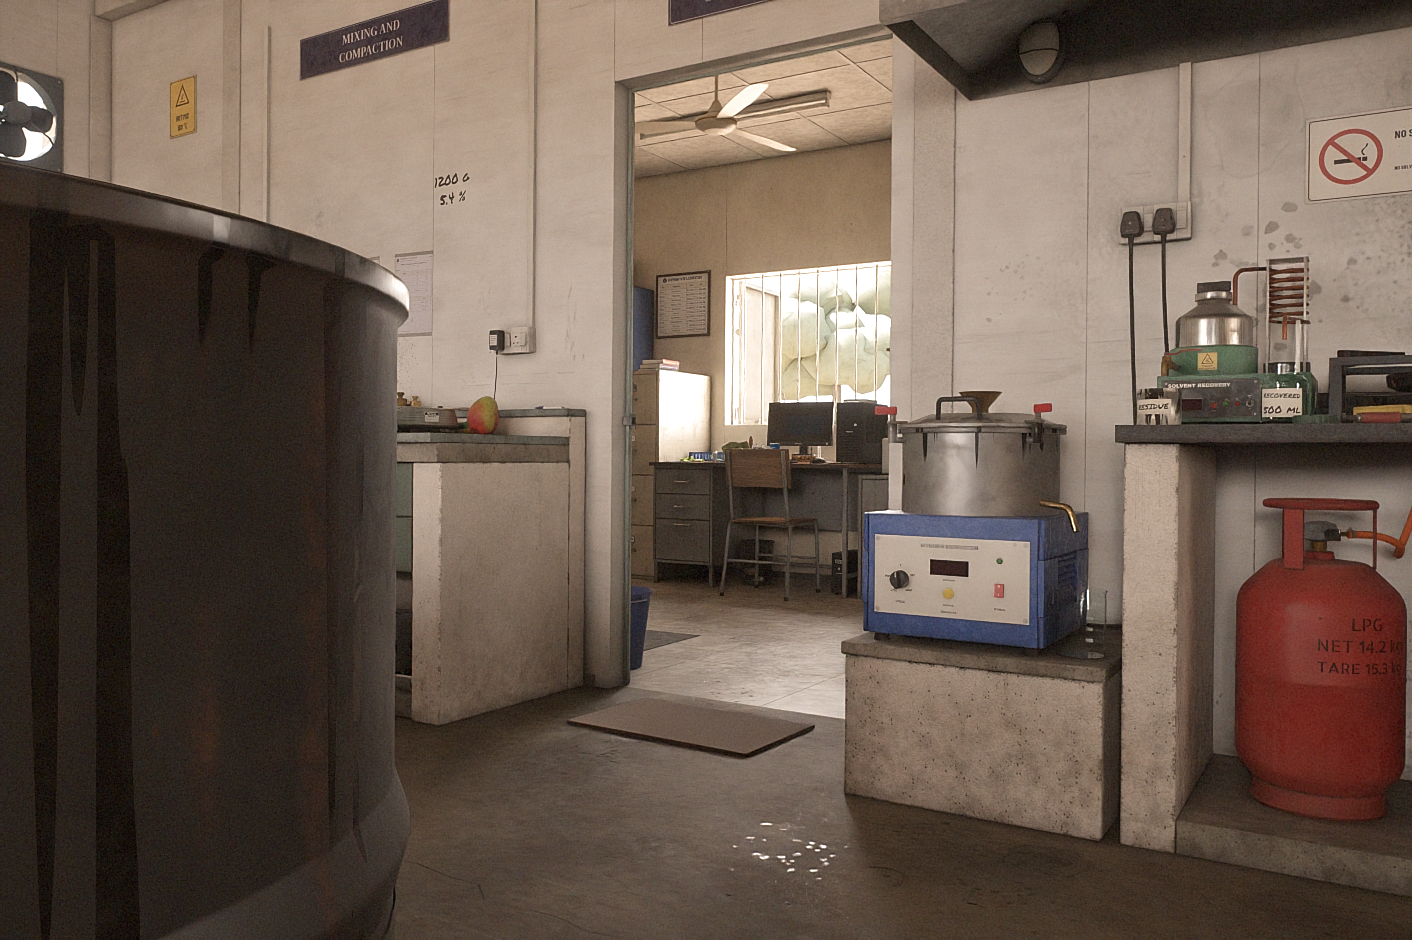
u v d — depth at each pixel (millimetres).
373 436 518
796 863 2097
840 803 2463
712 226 7338
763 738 2982
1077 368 2842
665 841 2210
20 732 344
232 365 410
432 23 4085
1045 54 2812
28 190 339
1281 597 2197
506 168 3896
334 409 473
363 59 4287
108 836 367
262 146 4628
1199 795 2319
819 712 3338
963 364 3004
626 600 3704
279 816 437
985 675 2352
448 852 2139
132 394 373
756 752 2872
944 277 3025
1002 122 2947
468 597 3223
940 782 2406
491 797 2484
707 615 5347
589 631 3695
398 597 3772
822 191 6903
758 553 6477
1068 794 2259
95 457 363
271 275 429
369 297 503
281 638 437
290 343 440
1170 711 2164
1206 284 2497
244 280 415
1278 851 2067
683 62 3495
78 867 359
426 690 3152
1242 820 2160
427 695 3150
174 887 389
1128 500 2207
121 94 5193
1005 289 2943
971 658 2361
